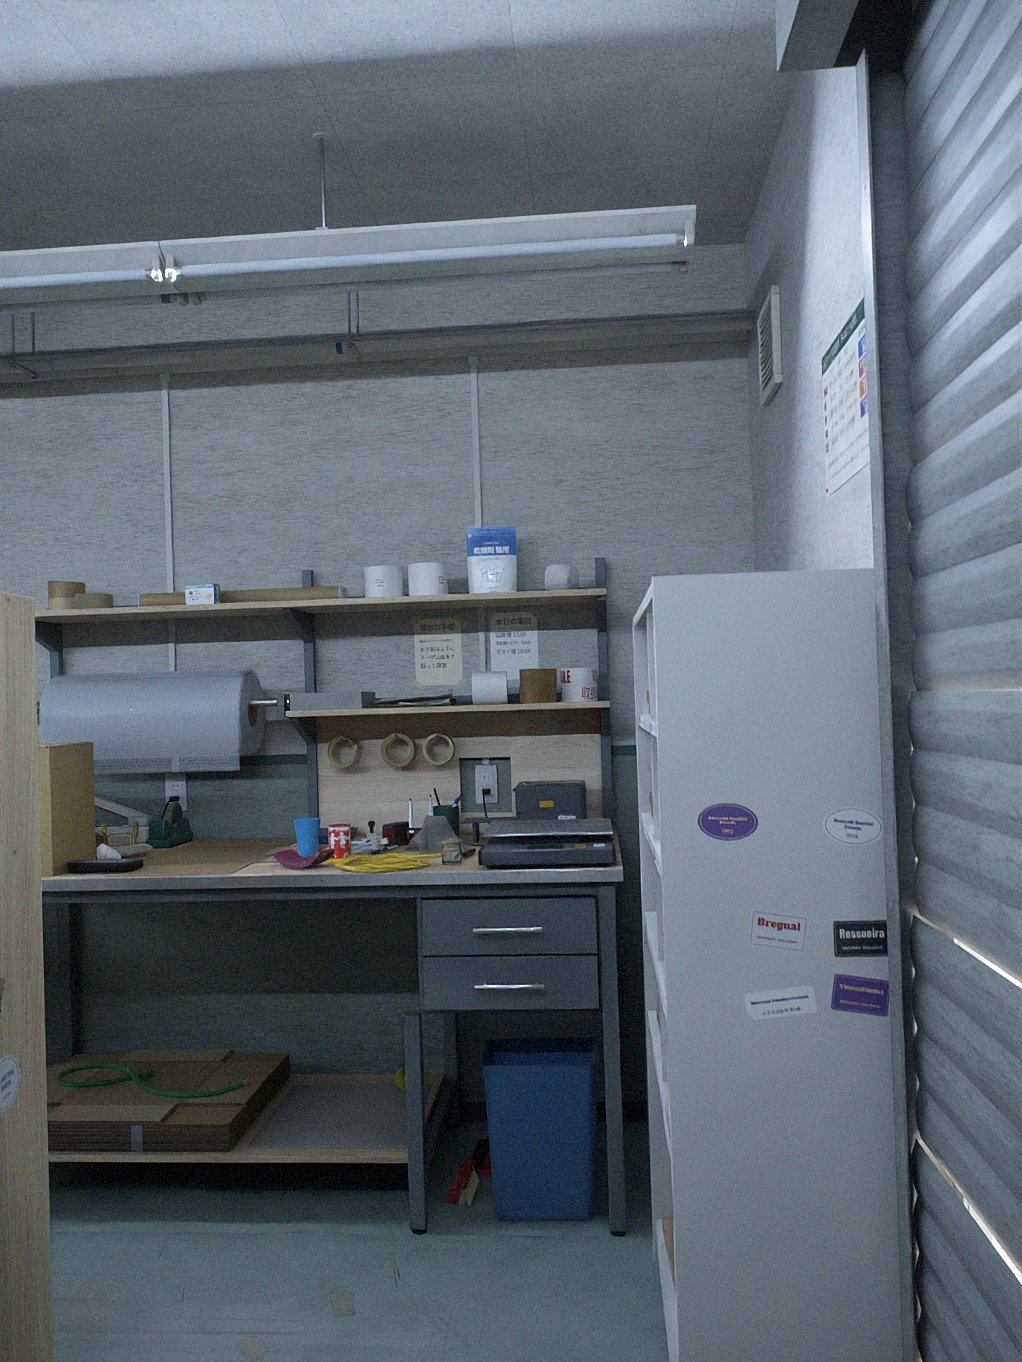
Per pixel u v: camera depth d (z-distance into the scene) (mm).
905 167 1634
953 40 1413
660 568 3415
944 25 1440
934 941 1503
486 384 3468
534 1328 2302
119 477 3565
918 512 1574
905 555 1627
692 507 3409
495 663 3453
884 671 1594
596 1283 2471
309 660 3460
